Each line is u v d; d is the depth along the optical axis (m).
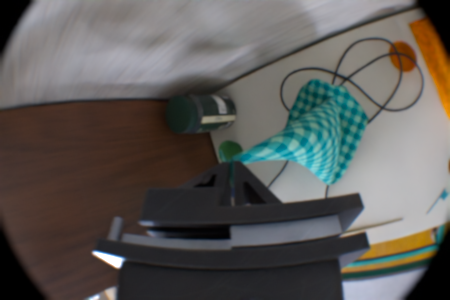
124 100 0.392
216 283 0.058
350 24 0.299
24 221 0.175
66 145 0.264
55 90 0.237
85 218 0.258
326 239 0.066
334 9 0.245
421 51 0.222
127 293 0.055
